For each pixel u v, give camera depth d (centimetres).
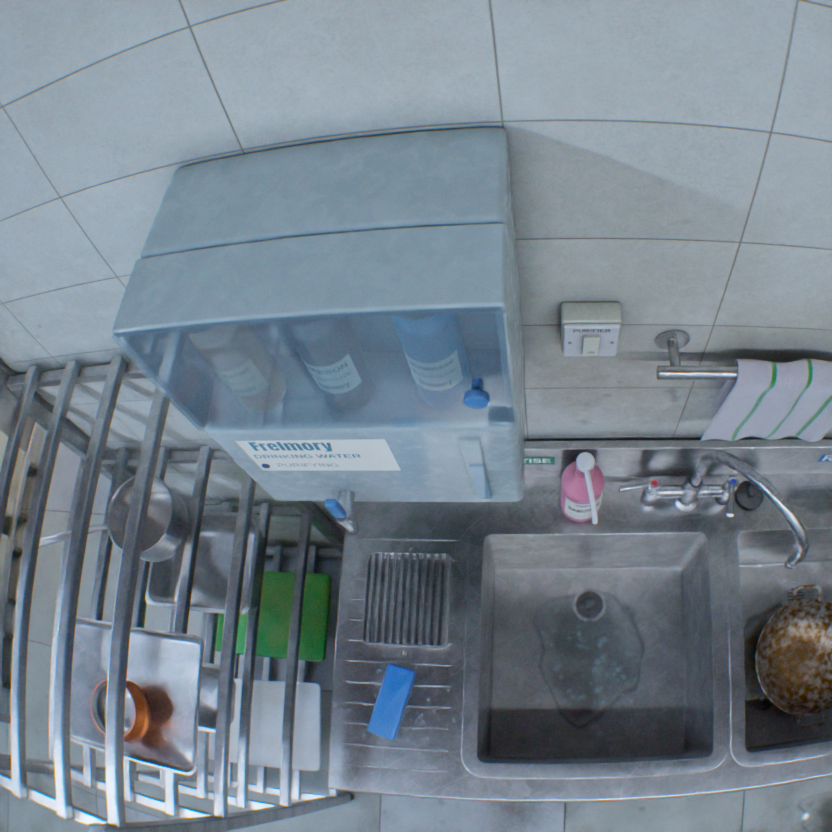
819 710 144.7
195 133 67.4
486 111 66.4
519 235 85.1
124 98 60.1
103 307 99.2
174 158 70.7
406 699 132.0
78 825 200.2
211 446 151.2
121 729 85.5
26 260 85.1
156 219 67.9
